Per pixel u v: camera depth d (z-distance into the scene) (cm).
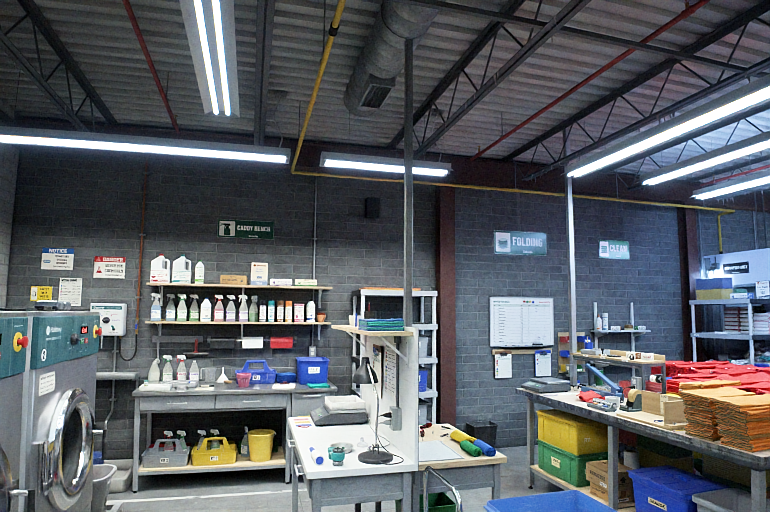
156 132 505.1
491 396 589.4
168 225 510.1
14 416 174.6
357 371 268.0
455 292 589.3
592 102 449.4
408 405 247.8
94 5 299.9
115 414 479.4
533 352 607.6
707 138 526.7
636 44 275.4
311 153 547.3
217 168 529.0
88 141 378.8
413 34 277.9
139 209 503.9
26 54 355.8
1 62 366.2
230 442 492.2
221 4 211.1
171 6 308.5
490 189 576.0
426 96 438.9
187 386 450.2
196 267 490.5
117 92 426.3
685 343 674.1
